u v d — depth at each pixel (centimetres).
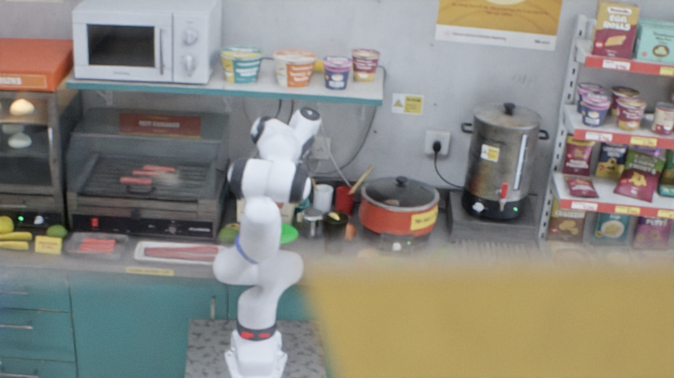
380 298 20.9
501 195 359.5
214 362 323.6
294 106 379.1
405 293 20.9
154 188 357.2
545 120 378.0
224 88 340.6
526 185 370.8
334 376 380.8
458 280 20.9
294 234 364.8
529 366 21.9
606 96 348.5
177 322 369.0
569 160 379.2
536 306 21.2
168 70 337.1
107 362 381.1
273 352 317.6
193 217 362.9
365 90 346.6
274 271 303.7
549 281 21.0
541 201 398.6
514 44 360.4
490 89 371.6
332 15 357.2
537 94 371.8
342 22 358.6
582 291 21.1
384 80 370.0
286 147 284.1
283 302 362.1
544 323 21.4
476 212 375.3
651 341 21.8
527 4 351.1
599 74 361.4
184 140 354.7
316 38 362.7
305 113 316.1
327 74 340.7
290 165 282.7
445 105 376.4
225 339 334.3
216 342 332.6
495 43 360.6
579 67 360.3
